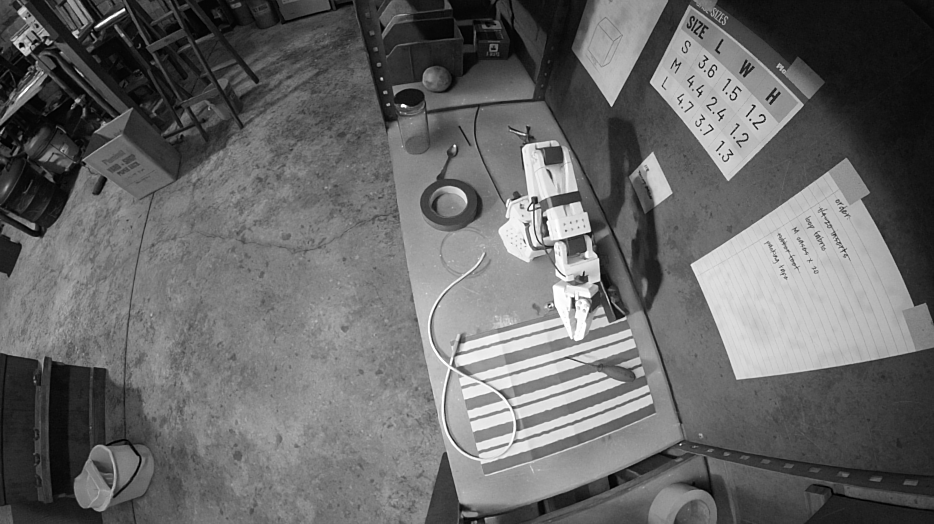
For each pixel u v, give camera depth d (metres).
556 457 0.464
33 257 1.337
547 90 0.712
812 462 0.221
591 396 0.500
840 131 0.162
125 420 1.066
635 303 0.564
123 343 1.207
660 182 0.431
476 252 0.587
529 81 0.785
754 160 0.264
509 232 0.587
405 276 1.429
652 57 0.360
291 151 1.686
